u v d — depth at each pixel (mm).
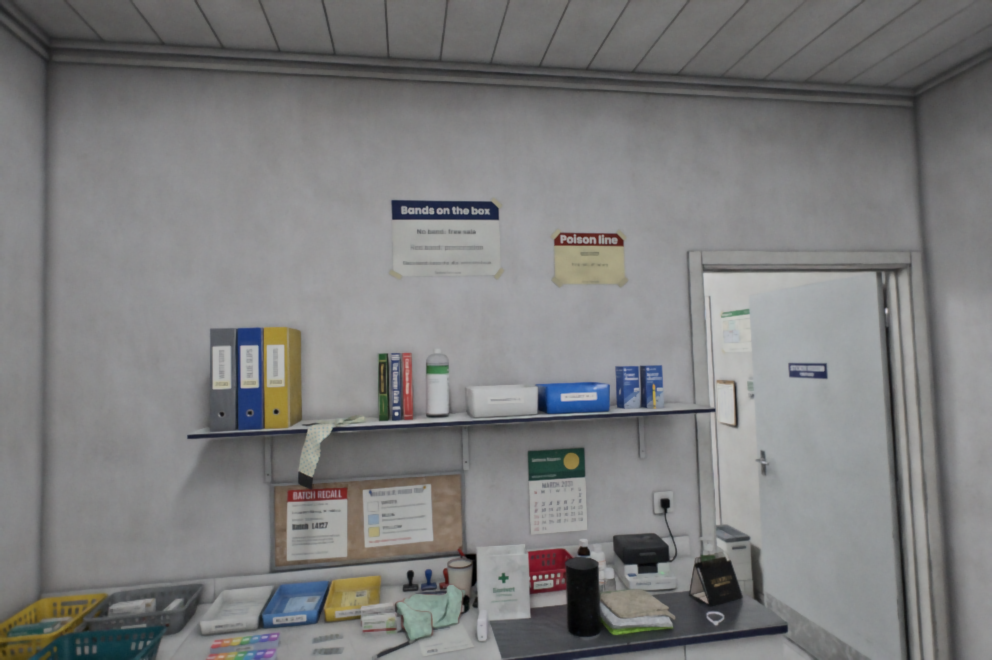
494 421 1910
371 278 2126
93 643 1590
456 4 1846
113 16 1854
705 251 2352
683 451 2299
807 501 3129
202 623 1715
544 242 2248
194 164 2042
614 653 1589
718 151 2401
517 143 2252
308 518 2028
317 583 1999
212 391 1776
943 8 1950
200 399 2001
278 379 1810
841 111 2515
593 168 2301
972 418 2349
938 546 2462
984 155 2278
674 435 2296
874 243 2506
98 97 2000
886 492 2612
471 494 2144
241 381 1791
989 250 2266
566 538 2197
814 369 3049
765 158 2437
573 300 2255
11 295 1771
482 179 2220
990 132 2253
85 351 1948
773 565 3434
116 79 2013
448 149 2203
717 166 2396
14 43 1810
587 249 2275
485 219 2210
